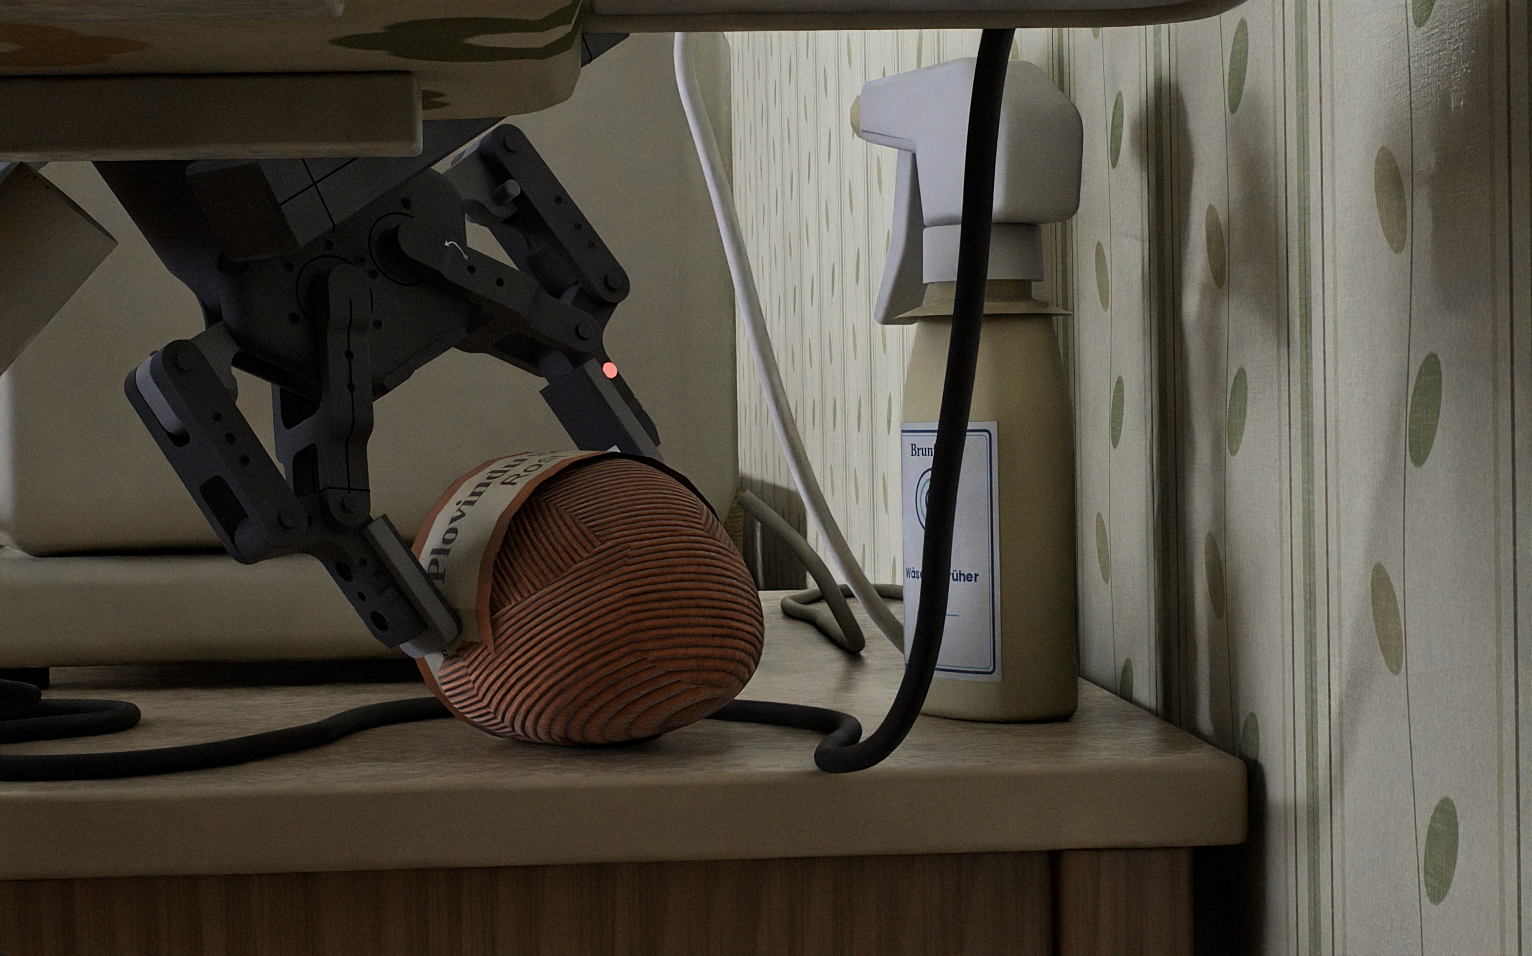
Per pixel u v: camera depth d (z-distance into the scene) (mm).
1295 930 746
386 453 1037
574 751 823
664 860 768
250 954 784
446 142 756
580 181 1039
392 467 1037
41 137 554
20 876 756
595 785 764
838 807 768
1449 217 603
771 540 2722
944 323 888
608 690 796
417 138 560
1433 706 621
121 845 757
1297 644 738
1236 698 808
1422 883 632
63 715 886
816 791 768
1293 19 728
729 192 957
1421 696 630
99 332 1029
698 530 806
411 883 787
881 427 1726
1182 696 880
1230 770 774
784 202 2466
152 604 1033
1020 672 870
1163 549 904
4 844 755
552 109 1037
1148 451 924
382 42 516
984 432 871
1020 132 861
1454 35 597
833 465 2052
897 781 769
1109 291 985
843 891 794
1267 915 776
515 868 788
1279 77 744
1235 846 813
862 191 1808
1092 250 1016
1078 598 1059
